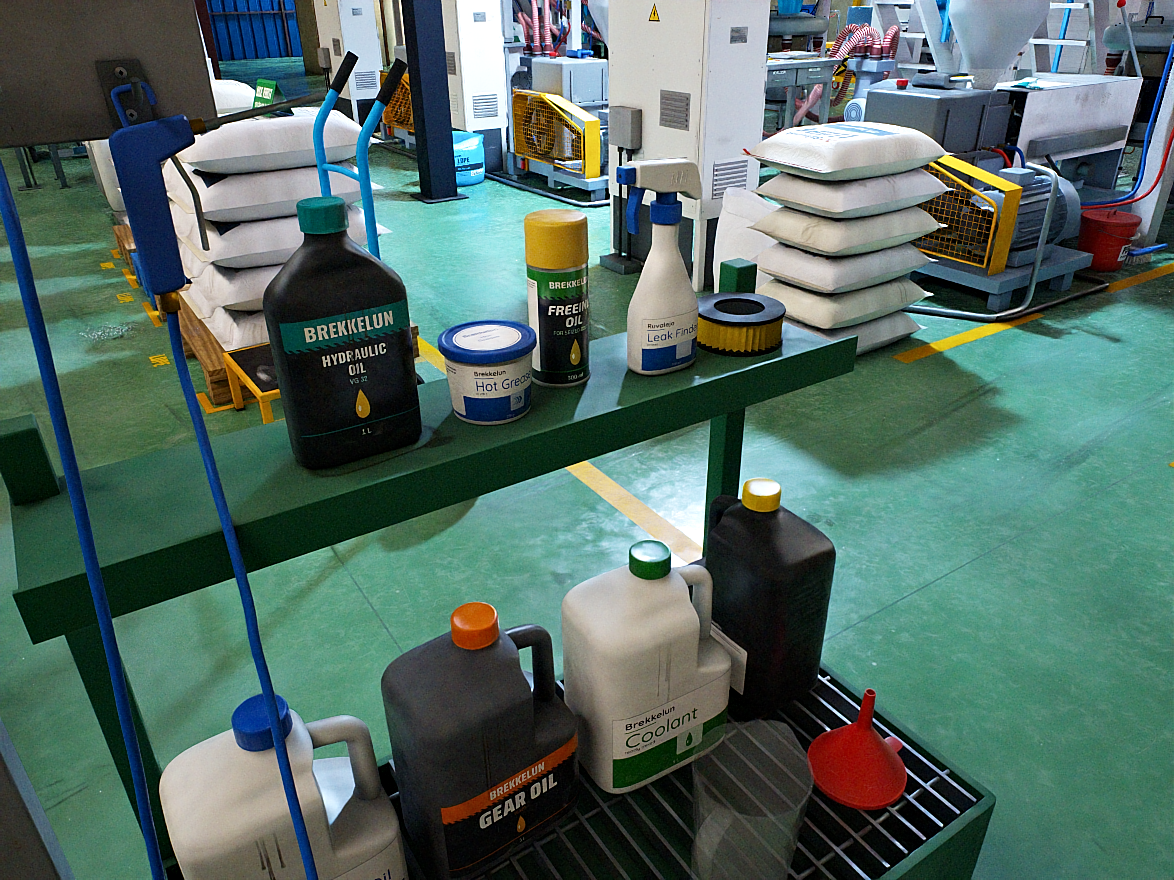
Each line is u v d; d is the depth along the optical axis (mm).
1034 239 3931
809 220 3184
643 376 931
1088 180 5259
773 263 3335
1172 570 2168
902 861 919
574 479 2604
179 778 737
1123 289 4124
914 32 6818
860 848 937
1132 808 1549
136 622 2040
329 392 729
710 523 1144
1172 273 4336
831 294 3255
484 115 6578
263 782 717
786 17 6963
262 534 662
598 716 943
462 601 2094
